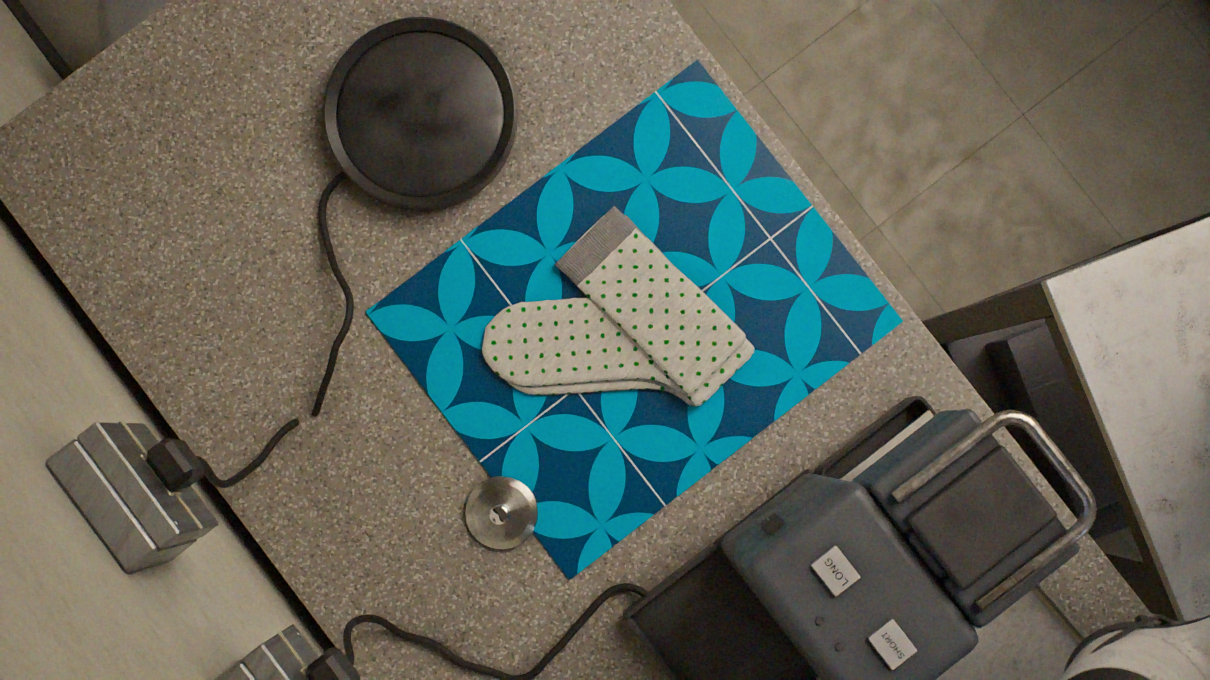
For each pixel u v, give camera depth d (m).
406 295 1.261
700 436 1.253
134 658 0.876
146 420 1.260
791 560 0.999
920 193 2.188
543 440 1.252
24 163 1.271
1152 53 2.202
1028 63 2.201
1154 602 1.462
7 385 1.006
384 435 1.255
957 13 2.206
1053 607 1.239
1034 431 0.986
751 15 2.206
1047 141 2.193
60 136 1.272
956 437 1.005
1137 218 2.185
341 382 1.258
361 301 1.262
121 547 0.959
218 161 1.271
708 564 1.233
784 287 1.261
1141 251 1.423
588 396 1.255
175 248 1.266
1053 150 2.192
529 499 1.242
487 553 1.248
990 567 0.987
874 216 2.185
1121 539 2.152
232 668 0.955
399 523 1.249
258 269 1.264
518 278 1.262
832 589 0.994
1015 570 0.988
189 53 1.277
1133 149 2.192
